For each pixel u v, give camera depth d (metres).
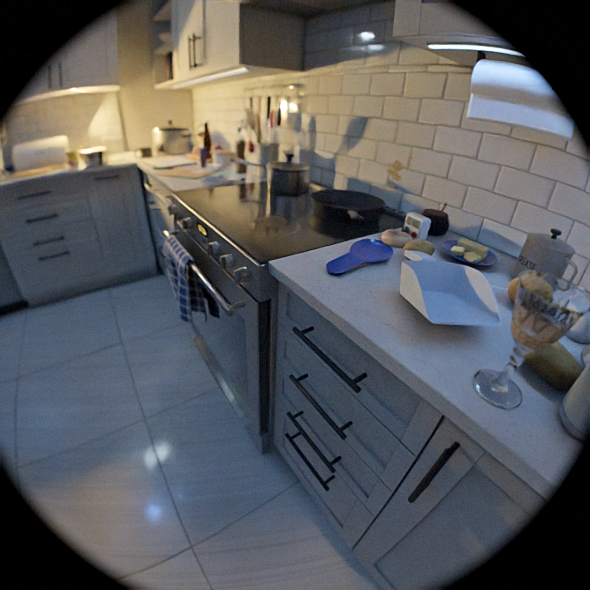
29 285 1.818
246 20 1.010
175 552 0.860
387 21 0.848
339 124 1.171
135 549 0.848
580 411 0.291
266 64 1.143
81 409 1.300
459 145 0.811
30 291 1.832
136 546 0.857
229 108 1.895
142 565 0.806
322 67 1.145
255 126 1.308
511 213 0.749
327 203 1.094
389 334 0.472
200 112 2.318
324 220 0.943
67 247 1.859
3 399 1.275
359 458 0.636
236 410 1.158
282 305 0.742
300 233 0.836
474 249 0.723
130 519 0.932
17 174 1.563
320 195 1.076
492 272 0.685
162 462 1.130
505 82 0.487
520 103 0.487
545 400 0.359
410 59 0.839
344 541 0.836
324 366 0.659
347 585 0.800
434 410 0.424
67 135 1.979
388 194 1.078
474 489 0.399
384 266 0.680
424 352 0.439
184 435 1.241
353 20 0.948
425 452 0.460
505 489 0.345
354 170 1.180
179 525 0.937
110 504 0.966
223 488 1.064
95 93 1.949
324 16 1.043
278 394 0.935
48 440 1.143
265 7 1.011
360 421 0.608
